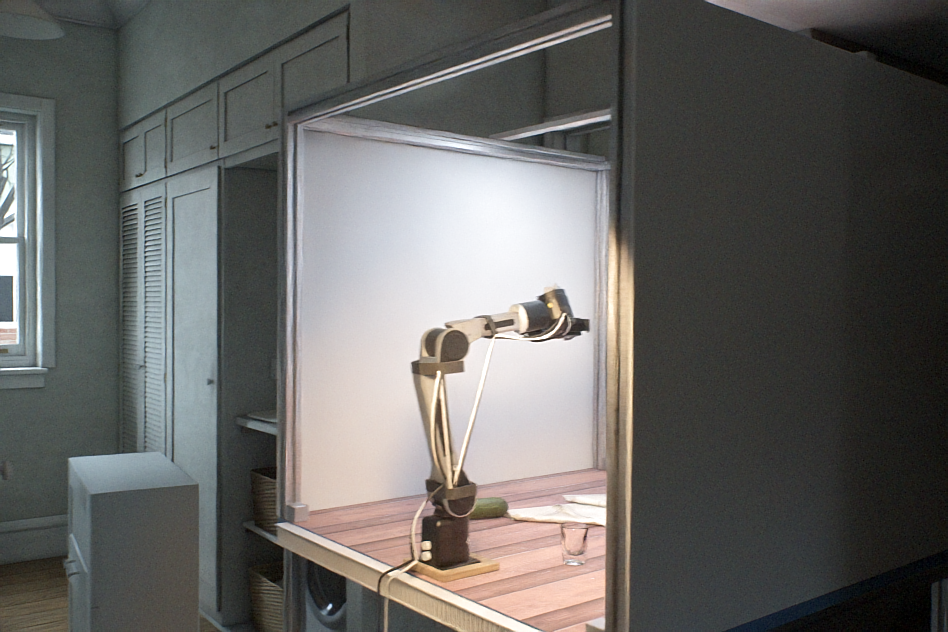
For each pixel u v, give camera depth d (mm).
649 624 1256
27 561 4741
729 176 1349
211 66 3819
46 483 4819
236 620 3844
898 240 1681
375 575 1684
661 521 1267
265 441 3906
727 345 1355
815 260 1503
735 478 1375
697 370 1311
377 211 2225
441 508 1637
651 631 1259
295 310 2050
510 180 2495
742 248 1374
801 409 1486
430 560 1637
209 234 3877
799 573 1493
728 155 1347
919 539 1760
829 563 1552
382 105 2797
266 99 3382
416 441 2314
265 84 3389
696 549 1319
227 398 3799
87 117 4903
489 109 3048
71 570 3462
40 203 4771
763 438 1420
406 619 2892
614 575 1254
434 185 2332
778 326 1439
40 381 4779
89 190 4917
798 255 1471
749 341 1391
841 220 1552
